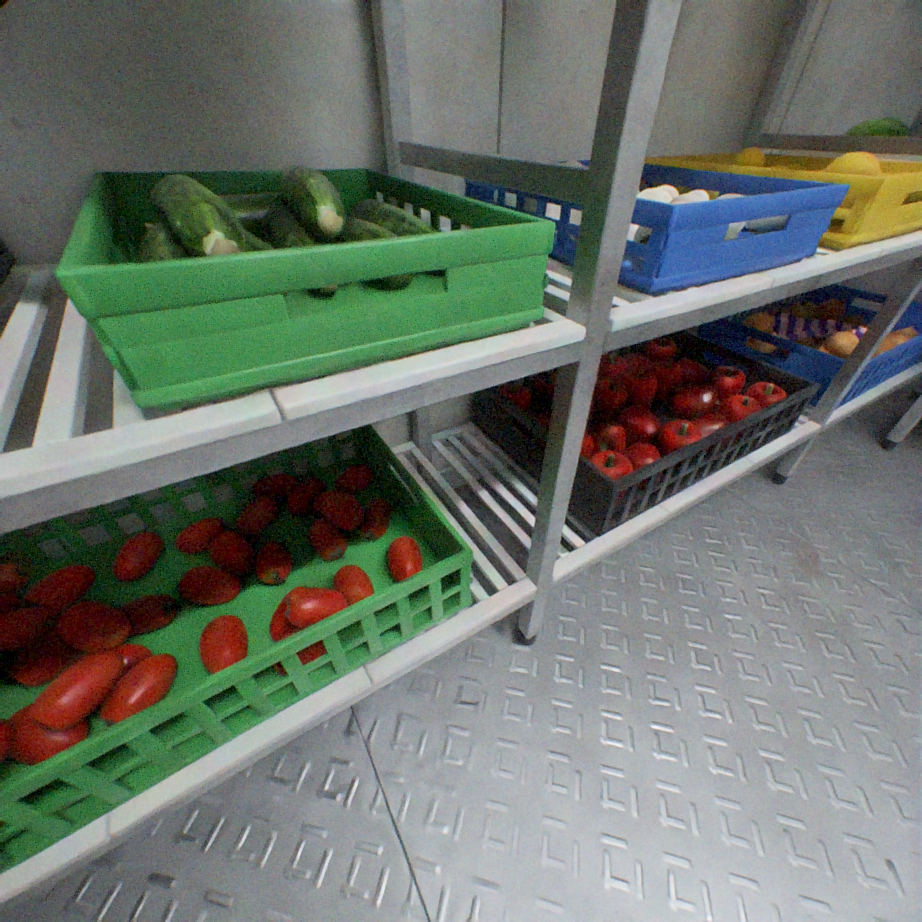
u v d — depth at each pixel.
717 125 0.906
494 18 0.592
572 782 0.619
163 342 0.234
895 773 0.643
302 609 0.503
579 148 0.765
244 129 0.518
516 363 0.361
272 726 0.489
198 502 0.749
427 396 0.330
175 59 0.462
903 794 0.624
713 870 0.554
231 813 0.585
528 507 1.046
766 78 0.908
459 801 0.599
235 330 0.249
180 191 0.301
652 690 0.720
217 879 0.538
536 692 0.713
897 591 0.885
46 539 0.615
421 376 0.314
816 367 1.020
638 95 0.286
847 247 0.623
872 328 0.869
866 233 0.612
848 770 0.643
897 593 0.882
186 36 0.458
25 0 0.390
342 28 0.517
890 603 0.863
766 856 0.567
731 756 0.650
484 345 0.346
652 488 0.714
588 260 0.357
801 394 0.850
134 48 0.444
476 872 0.545
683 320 0.459
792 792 0.619
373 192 0.578
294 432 0.286
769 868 0.558
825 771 0.641
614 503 0.664
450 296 0.310
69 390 0.279
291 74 0.514
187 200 0.283
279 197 0.490
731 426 0.755
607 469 0.692
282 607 0.536
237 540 0.616
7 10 0.387
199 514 0.711
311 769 0.623
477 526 0.733
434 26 0.562
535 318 0.362
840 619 0.832
